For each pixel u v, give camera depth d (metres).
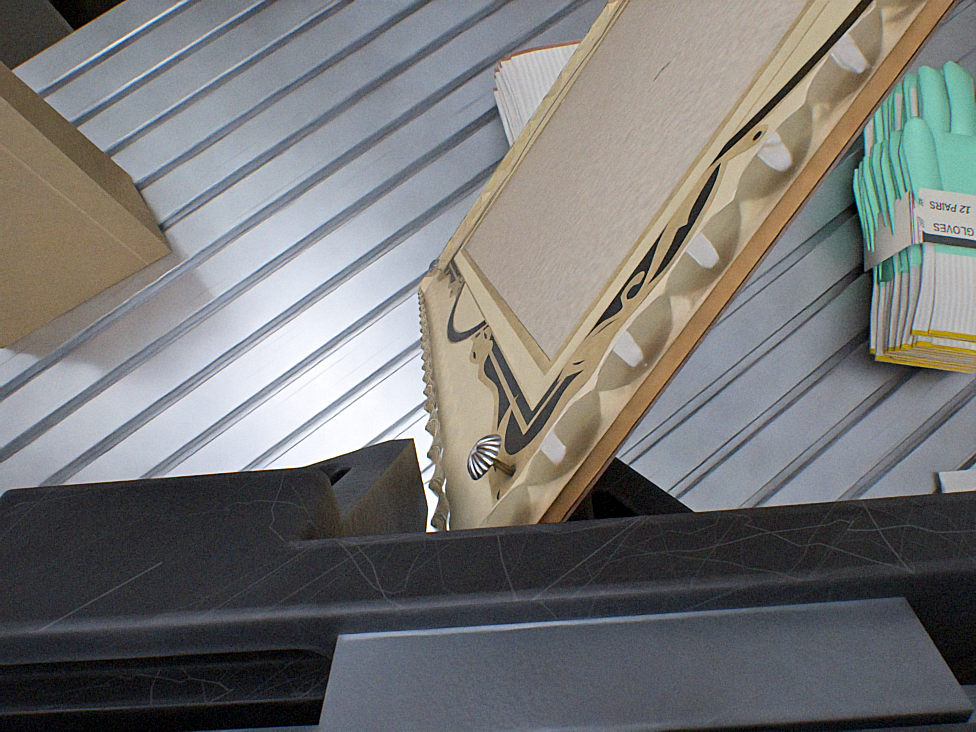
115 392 0.541
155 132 0.589
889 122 0.554
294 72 0.602
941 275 0.486
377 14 0.615
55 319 0.553
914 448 0.539
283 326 0.554
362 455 0.094
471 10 0.617
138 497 0.058
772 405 0.545
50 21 0.962
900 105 0.544
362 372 0.546
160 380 0.543
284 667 0.054
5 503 0.059
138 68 0.601
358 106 0.596
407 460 0.098
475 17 0.621
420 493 0.106
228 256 0.566
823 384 0.548
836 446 0.538
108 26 0.610
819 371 0.563
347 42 0.609
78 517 0.056
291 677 0.053
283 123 0.591
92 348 0.548
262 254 0.566
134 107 0.593
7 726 0.054
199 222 0.572
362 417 0.539
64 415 0.549
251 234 0.570
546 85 0.513
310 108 0.595
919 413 0.544
